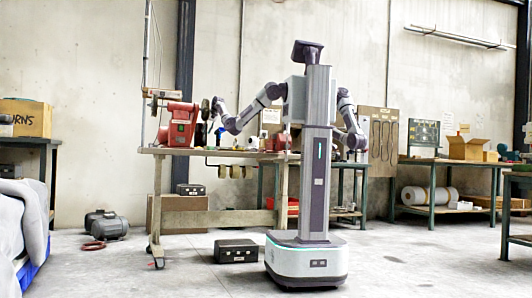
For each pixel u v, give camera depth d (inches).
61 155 130.75
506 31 213.40
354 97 175.66
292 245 78.22
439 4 194.30
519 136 213.40
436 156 181.32
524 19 213.13
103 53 135.16
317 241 80.59
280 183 112.02
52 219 128.21
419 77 190.11
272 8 159.41
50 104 129.22
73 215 132.49
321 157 80.62
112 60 136.32
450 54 197.72
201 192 133.90
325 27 169.21
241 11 154.28
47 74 128.72
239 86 153.75
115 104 136.96
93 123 134.35
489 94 209.10
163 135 99.50
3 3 123.64
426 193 176.02
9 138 104.33
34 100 119.33
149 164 141.78
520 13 215.41
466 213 203.97
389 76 183.05
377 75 180.37
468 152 171.39
